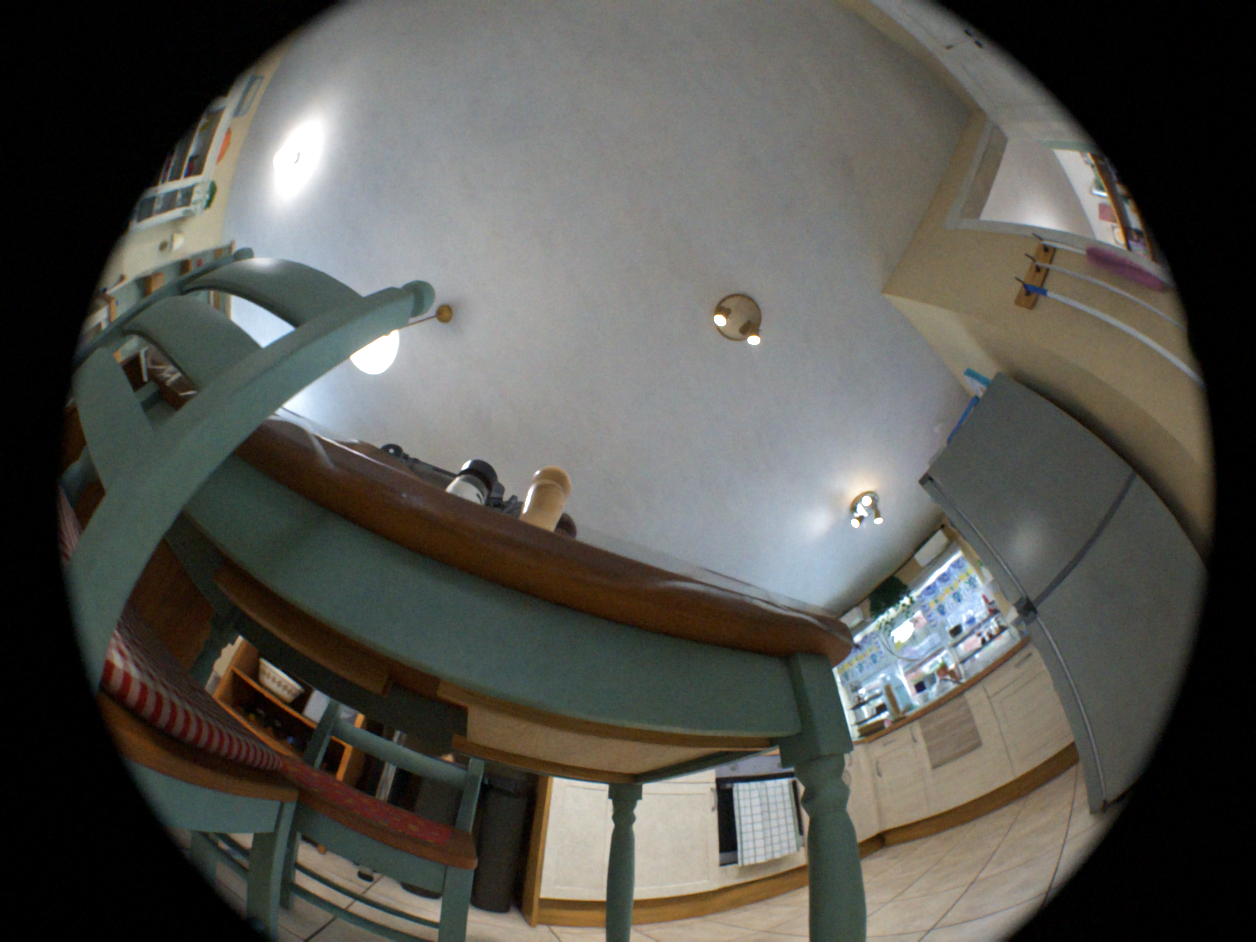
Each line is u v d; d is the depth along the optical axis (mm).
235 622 378
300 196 860
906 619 2254
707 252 1347
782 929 426
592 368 1733
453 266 1368
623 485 2187
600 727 286
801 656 342
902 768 1309
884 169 904
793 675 335
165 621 185
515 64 660
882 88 544
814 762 251
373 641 189
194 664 230
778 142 946
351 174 896
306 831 139
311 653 402
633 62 704
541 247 1343
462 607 248
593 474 2143
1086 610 336
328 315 170
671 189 1163
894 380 1639
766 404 1814
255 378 109
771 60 612
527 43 567
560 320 1575
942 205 858
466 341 1627
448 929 131
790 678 334
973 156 532
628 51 653
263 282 144
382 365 1118
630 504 2279
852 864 147
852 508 2214
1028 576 588
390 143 840
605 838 906
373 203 1059
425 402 1844
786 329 1548
